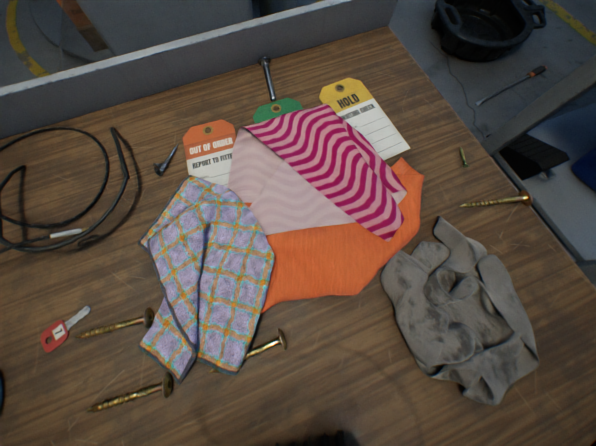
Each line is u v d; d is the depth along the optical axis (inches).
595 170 38.53
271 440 11.21
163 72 17.64
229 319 12.42
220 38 17.04
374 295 13.40
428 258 13.97
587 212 38.73
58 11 67.16
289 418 11.49
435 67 61.77
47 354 12.57
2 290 13.74
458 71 61.18
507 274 12.87
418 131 17.31
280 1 44.27
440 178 15.94
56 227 15.04
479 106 57.09
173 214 14.93
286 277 13.12
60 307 13.37
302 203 14.90
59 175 16.37
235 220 14.41
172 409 11.67
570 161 42.07
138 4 22.48
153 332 12.40
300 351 12.47
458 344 11.48
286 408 11.63
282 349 12.51
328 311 13.13
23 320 13.17
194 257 13.23
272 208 14.75
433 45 64.66
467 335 11.71
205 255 13.97
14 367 12.39
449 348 11.52
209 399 11.79
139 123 17.87
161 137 17.40
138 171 16.41
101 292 13.62
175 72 17.97
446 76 60.62
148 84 18.00
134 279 13.86
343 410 11.58
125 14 22.76
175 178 16.19
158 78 17.89
